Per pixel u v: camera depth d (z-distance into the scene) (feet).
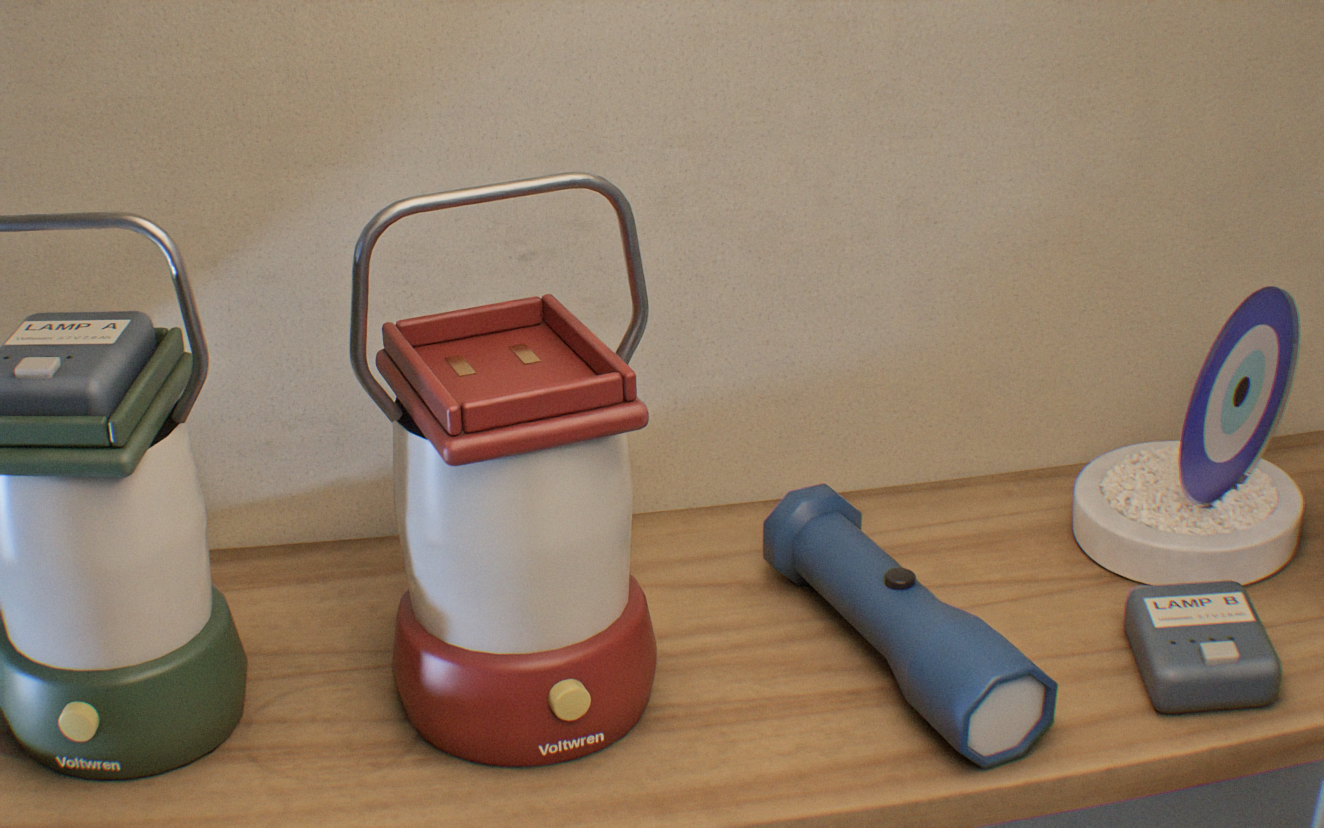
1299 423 2.792
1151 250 2.659
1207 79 2.572
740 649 2.333
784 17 2.487
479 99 2.490
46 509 1.995
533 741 2.085
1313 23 2.556
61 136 2.454
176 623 2.107
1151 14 2.530
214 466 2.642
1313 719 2.037
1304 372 2.760
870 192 2.586
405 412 2.170
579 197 2.551
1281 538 2.350
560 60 2.481
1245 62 2.568
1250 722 2.052
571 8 2.458
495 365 2.122
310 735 2.198
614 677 2.106
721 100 2.520
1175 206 2.638
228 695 2.163
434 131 2.500
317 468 2.657
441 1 2.439
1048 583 2.422
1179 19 2.536
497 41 2.465
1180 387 2.745
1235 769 2.038
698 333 2.637
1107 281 2.669
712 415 2.684
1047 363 2.707
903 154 2.571
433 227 2.547
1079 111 2.572
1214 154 2.614
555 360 2.126
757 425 2.696
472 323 2.198
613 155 2.534
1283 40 2.561
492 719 2.077
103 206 2.493
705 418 2.684
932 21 2.507
